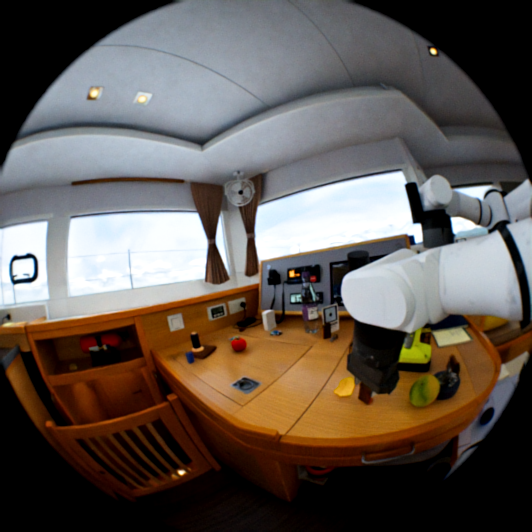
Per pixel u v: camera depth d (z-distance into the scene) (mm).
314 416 266
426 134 569
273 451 219
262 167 1171
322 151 1000
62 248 558
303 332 787
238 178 1196
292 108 613
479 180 563
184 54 249
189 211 1192
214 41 221
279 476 214
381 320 144
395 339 170
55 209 488
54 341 382
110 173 714
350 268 236
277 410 308
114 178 774
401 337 171
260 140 853
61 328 331
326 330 664
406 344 325
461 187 772
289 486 223
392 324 129
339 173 985
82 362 467
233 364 563
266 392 385
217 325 995
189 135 799
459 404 90
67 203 565
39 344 217
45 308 397
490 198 127
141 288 921
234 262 1388
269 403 337
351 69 371
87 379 363
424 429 105
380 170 837
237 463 363
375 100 460
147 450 825
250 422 274
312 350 588
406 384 253
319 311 873
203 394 384
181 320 820
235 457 353
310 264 964
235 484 362
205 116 685
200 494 244
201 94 522
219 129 820
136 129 577
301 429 235
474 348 187
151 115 535
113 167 678
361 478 234
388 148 780
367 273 156
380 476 185
